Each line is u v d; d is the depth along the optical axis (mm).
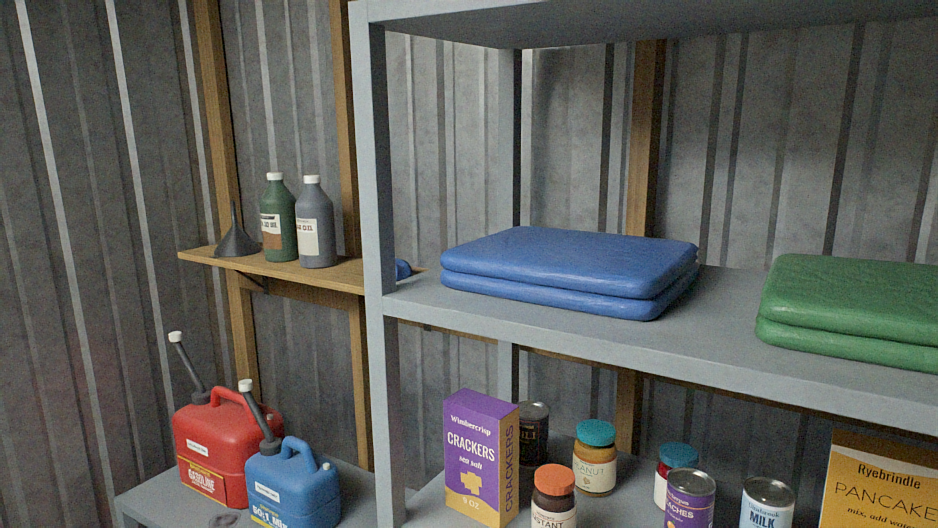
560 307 832
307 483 1389
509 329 792
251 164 1798
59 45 1459
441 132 1409
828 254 1033
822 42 967
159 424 1801
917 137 928
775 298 685
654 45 1044
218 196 1854
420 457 1674
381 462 987
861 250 999
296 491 1375
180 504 1569
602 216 1238
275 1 1601
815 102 990
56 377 1544
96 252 1587
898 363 625
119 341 1669
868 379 610
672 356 679
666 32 949
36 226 1464
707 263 1149
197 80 1765
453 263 911
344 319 1722
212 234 1872
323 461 1463
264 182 1784
